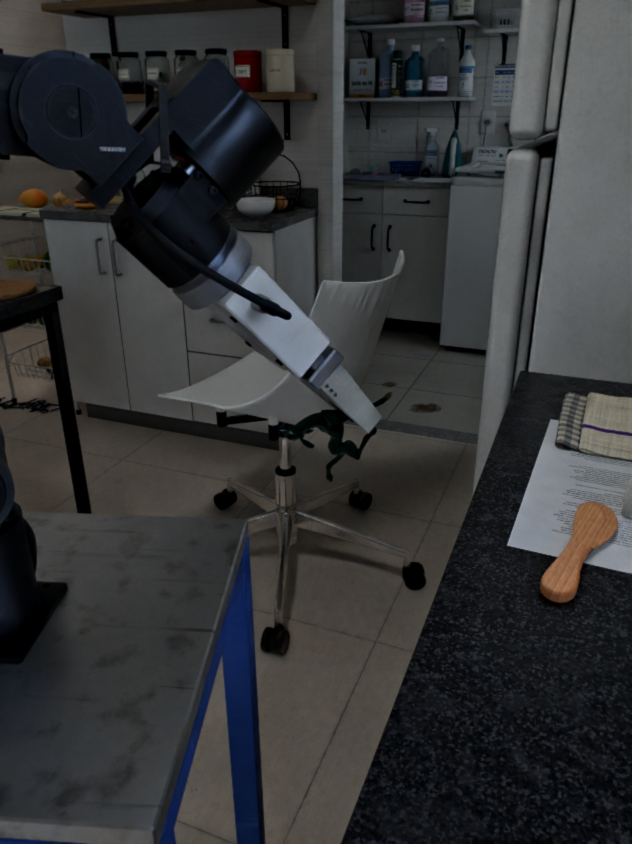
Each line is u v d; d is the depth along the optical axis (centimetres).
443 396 330.3
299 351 48.0
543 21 95.7
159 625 48.8
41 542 58.2
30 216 279.2
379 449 279.6
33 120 36.1
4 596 45.7
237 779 71.5
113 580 53.5
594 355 110.4
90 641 47.4
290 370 48.9
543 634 51.1
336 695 162.8
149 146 40.2
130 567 55.0
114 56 276.4
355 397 53.4
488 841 36.7
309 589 198.6
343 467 265.8
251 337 48.5
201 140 41.3
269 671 169.8
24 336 420.7
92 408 307.4
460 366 368.3
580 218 103.5
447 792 39.3
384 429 296.9
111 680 44.1
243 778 71.4
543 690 46.2
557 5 95.4
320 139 257.8
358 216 392.3
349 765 145.5
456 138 390.4
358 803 38.7
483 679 47.1
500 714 44.4
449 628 51.7
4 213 283.7
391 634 181.5
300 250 260.2
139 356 277.8
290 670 170.1
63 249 271.2
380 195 383.2
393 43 390.6
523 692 46.0
